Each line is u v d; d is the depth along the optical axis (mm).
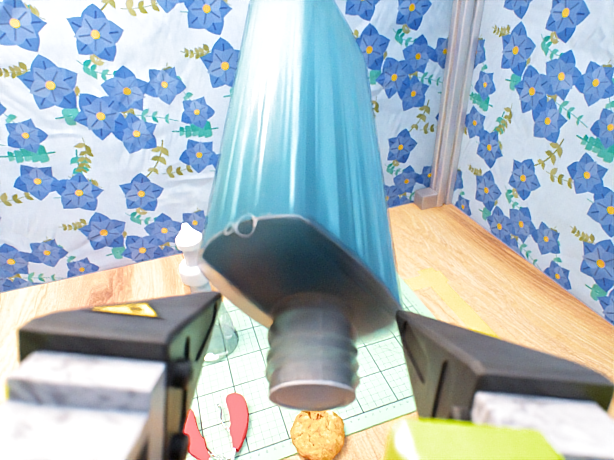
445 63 843
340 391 112
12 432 61
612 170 605
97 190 747
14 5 584
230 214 117
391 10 757
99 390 67
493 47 768
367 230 145
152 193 782
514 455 55
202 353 110
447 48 828
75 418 65
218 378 600
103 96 676
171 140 745
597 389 78
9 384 67
